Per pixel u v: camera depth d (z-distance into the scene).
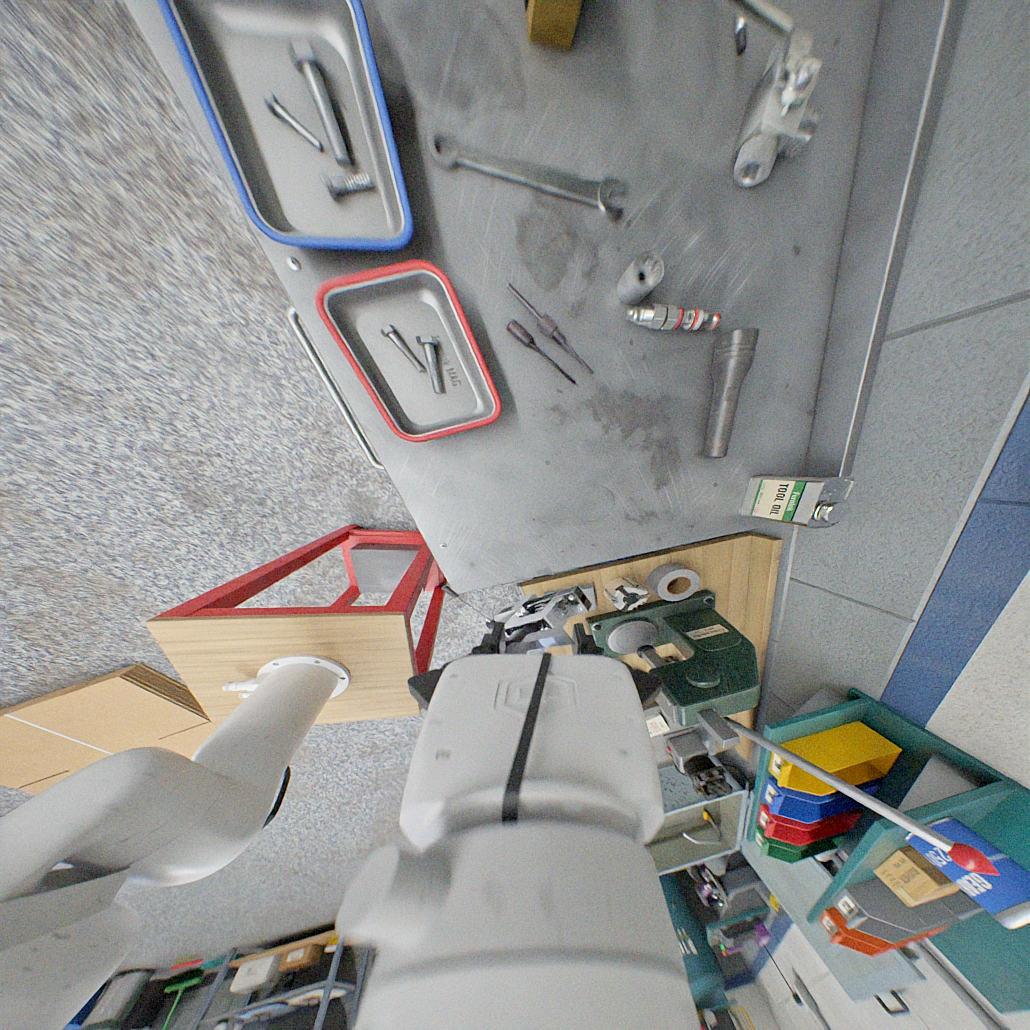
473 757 0.123
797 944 1.387
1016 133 0.267
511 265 0.332
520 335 0.354
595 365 0.392
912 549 0.446
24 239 0.762
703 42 0.282
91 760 1.447
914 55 0.284
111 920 0.254
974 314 0.322
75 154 0.717
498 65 0.268
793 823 0.699
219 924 2.641
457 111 0.276
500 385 0.384
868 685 0.590
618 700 0.158
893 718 0.555
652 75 0.286
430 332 0.338
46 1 0.626
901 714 0.554
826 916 0.653
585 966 0.066
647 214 0.332
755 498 0.506
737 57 0.290
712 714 0.481
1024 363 0.305
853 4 0.287
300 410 1.025
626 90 0.288
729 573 0.733
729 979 2.542
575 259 0.339
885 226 0.339
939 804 0.425
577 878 0.080
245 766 0.371
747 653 0.564
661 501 0.503
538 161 0.299
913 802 0.453
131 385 0.923
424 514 0.444
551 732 0.135
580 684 0.168
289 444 1.065
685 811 1.521
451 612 1.522
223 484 1.087
